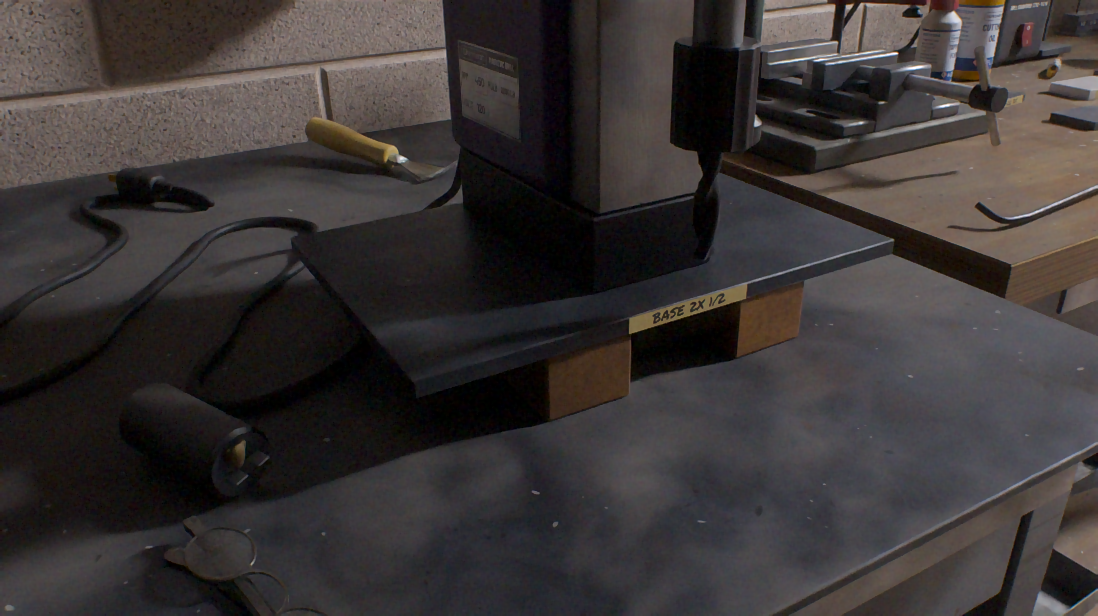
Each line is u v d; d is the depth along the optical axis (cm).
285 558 34.6
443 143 89.8
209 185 78.8
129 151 84.5
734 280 46.2
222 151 88.9
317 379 46.2
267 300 56.4
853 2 96.0
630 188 43.8
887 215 67.8
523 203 49.3
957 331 50.4
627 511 36.7
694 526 35.7
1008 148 83.4
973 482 37.9
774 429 41.9
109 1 79.0
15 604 32.7
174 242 66.2
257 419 43.7
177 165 84.8
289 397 45.2
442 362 39.0
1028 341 49.1
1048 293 62.6
